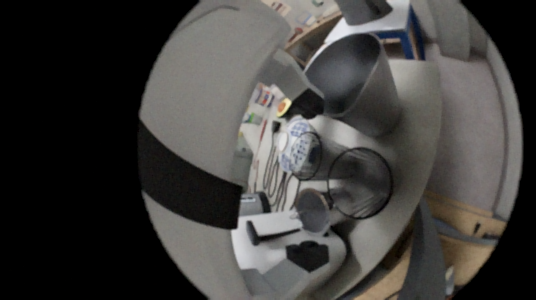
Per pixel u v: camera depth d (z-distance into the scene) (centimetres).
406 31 19.3
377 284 10.9
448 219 27.0
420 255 6.5
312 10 89.7
